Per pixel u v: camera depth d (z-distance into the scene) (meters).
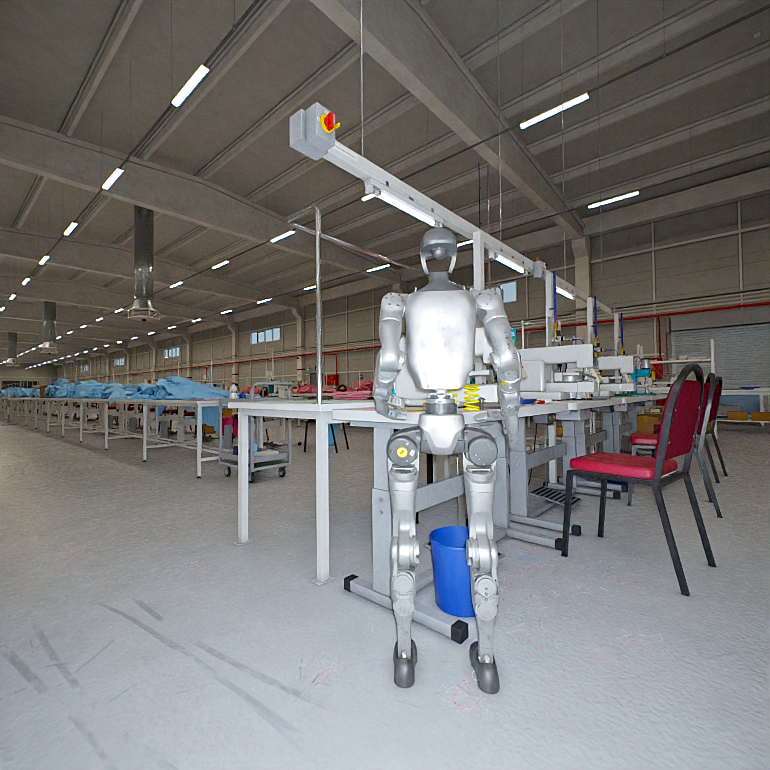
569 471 1.989
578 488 3.229
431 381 1.150
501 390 1.169
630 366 3.549
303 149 1.668
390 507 1.538
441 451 1.158
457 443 1.151
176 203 13.015
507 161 10.361
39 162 10.504
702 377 1.862
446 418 1.148
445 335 1.141
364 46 6.766
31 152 10.393
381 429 1.581
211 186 13.827
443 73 8.279
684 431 1.826
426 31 7.850
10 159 10.041
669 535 1.669
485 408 1.622
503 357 1.073
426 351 1.148
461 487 2.050
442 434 1.144
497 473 2.326
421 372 1.152
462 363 1.139
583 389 2.618
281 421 6.380
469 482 1.192
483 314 1.174
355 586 1.649
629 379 3.804
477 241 2.578
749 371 12.602
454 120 8.615
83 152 11.210
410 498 1.207
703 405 2.680
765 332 12.377
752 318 12.314
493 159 10.075
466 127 8.847
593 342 4.463
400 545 1.168
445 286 1.160
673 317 13.601
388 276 20.849
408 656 1.183
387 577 1.544
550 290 3.530
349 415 1.593
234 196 14.451
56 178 10.821
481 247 2.577
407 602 1.167
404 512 1.214
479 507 1.186
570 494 1.991
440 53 8.211
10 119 10.066
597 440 4.002
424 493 1.811
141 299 15.125
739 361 12.760
